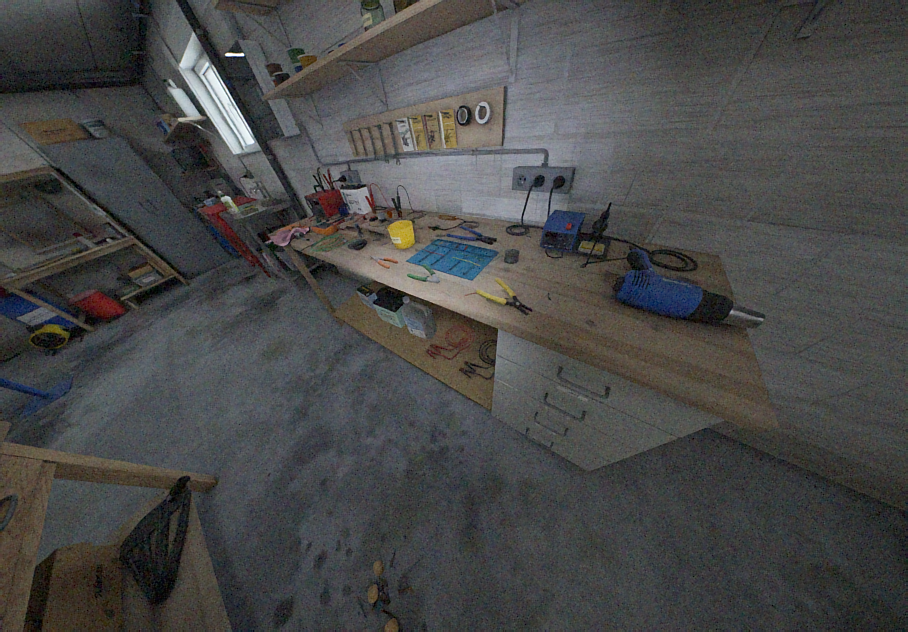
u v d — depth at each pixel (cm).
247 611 75.5
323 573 82.0
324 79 88.4
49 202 211.5
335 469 110.0
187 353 190.5
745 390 33.2
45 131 189.0
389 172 114.2
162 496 91.9
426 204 114.9
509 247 76.5
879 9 29.0
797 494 80.1
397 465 108.8
